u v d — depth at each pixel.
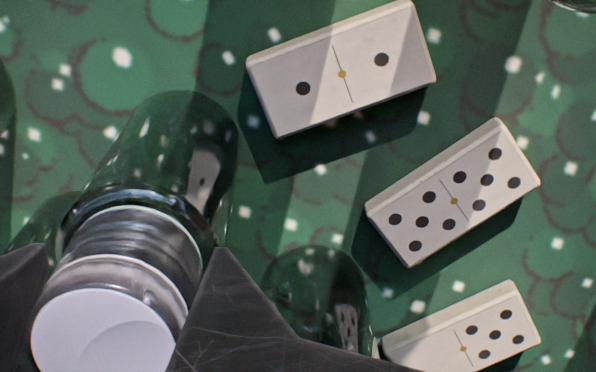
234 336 0.097
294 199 0.213
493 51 0.195
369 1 0.189
